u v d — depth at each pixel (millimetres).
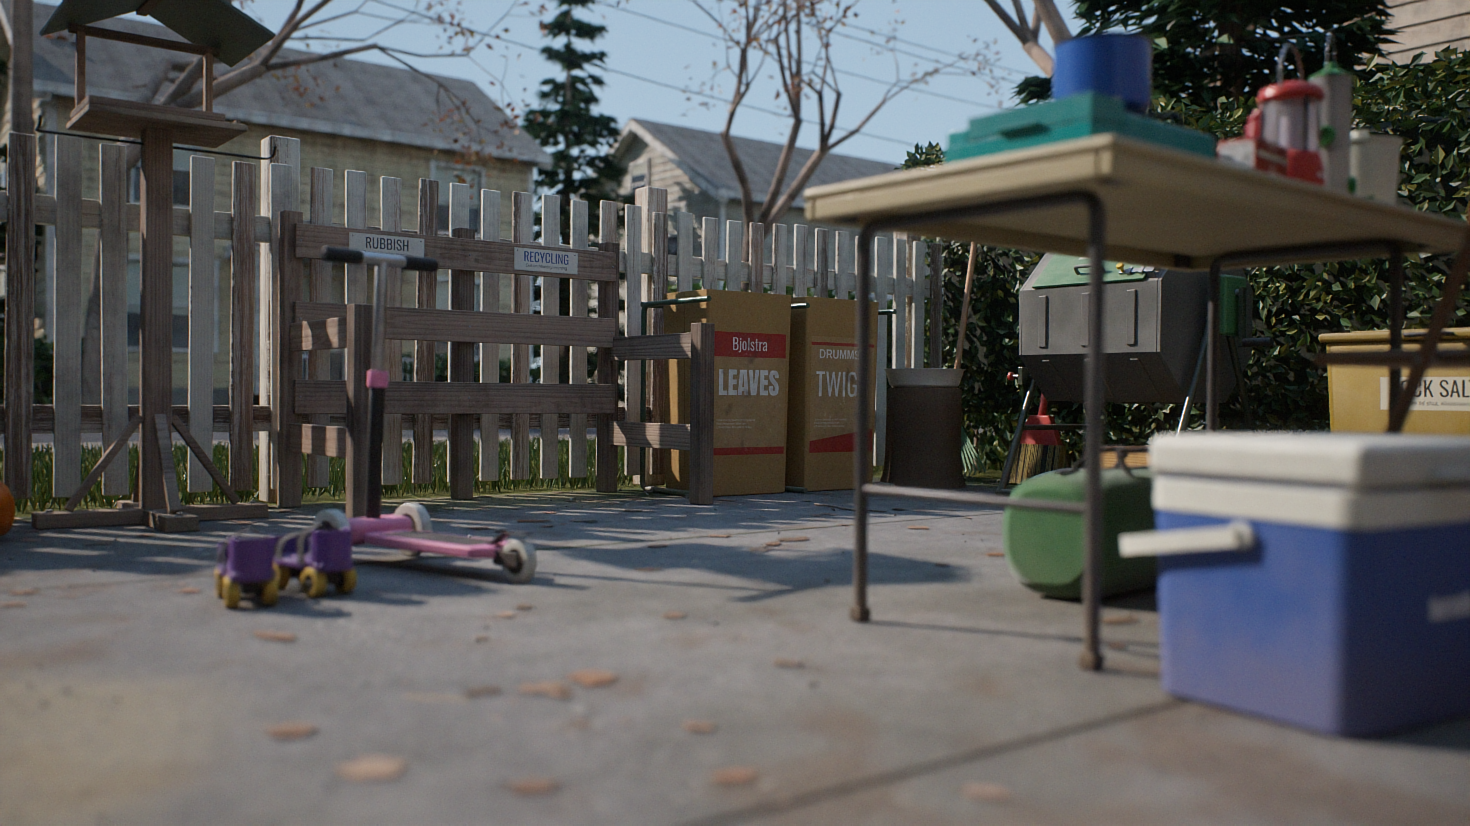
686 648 1812
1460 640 1443
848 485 4910
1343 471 1341
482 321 4300
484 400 4309
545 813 1095
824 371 4807
